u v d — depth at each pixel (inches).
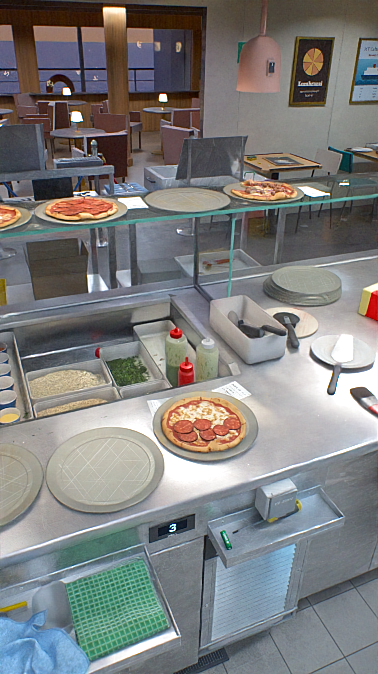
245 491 49.18
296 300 80.92
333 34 213.53
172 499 46.43
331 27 211.80
